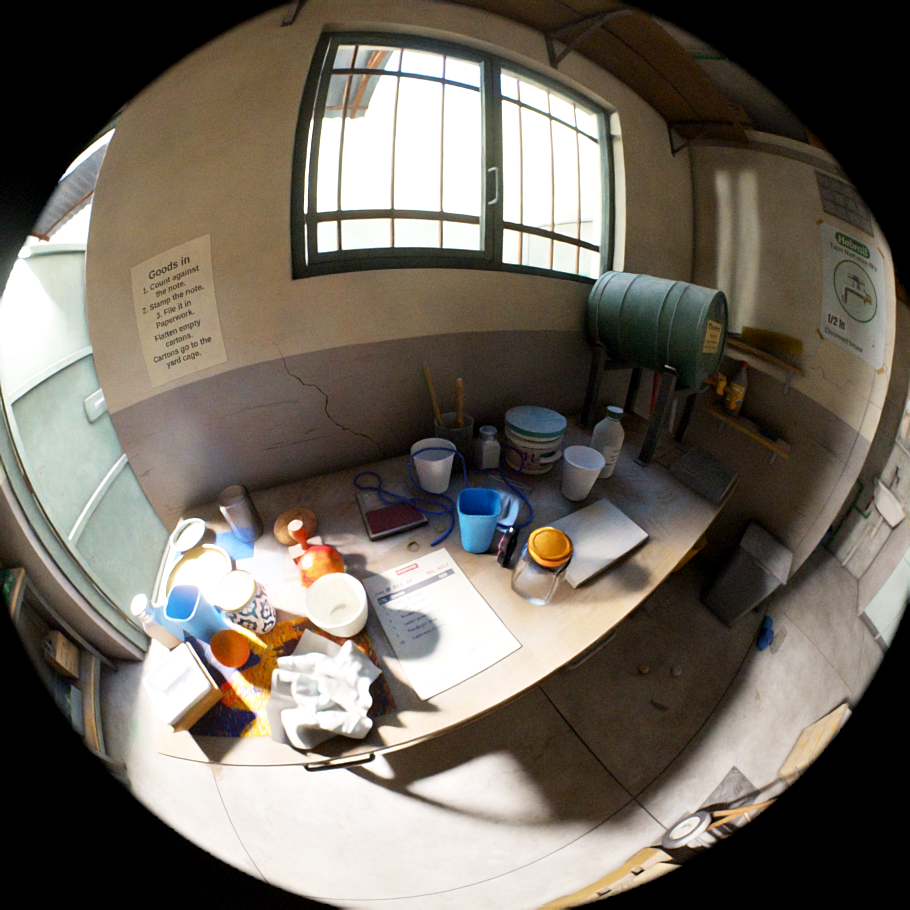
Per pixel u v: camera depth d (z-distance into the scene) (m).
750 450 0.947
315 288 0.474
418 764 0.587
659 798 0.270
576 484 0.553
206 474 0.520
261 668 0.259
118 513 0.800
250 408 0.519
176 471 0.474
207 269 0.343
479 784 0.516
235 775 0.330
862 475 0.606
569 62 0.265
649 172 0.607
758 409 0.872
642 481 0.629
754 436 0.799
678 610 1.048
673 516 0.517
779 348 0.658
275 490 0.591
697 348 0.483
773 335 0.650
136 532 0.927
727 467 0.623
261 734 0.175
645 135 0.502
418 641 0.331
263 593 0.310
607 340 0.739
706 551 1.233
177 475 0.479
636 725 0.621
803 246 0.352
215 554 0.408
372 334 0.575
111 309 0.242
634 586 0.388
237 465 0.554
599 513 0.523
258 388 0.510
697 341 0.477
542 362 0.820
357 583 0.340
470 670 0.296
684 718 0.564
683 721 0.553
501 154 0.492
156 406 0.396
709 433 1.162
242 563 0.408
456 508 0.566
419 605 0.381
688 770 0.329
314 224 0.439
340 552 0.460
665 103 0.335
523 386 0.830
